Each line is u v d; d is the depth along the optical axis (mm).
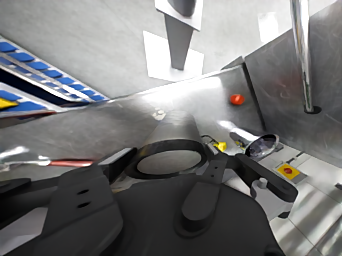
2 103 277
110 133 283
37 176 260
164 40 761
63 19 551
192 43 855
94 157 297
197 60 927
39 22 526
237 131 455
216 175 54
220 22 865
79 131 251
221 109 414
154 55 780
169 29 393
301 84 235
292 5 152
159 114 315
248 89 421
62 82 532
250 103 473
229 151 611
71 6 542
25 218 269
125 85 805
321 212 324
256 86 404
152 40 734
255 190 56
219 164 66
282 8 1032
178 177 55
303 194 381
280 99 365
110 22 622
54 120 222
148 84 867
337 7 145
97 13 586
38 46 559
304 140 455
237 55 1079
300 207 350
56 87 504
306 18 156
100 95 623
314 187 392
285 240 293
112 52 687
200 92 337
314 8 1194
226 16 862
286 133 520
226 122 468
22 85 437
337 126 288
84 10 564
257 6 925
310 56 191
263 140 485
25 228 257
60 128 233
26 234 253
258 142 501
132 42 704
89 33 609
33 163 233
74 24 573
